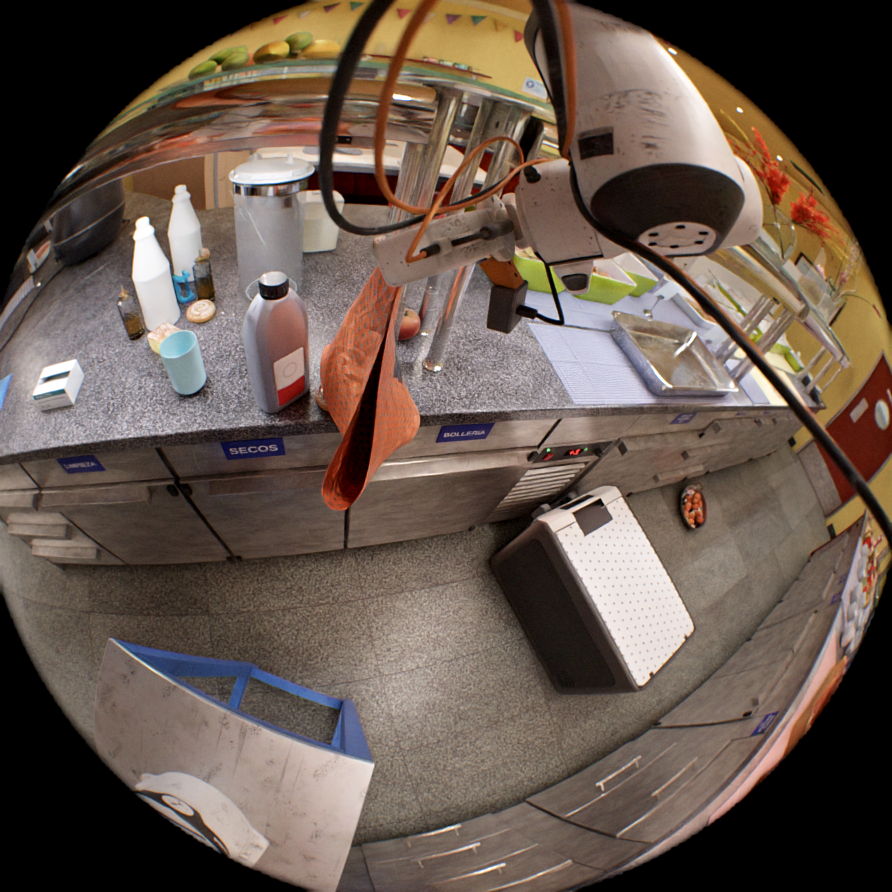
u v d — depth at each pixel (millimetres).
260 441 645
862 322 1710
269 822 227
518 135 364
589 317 1066
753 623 1595
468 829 709
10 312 470
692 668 1366
